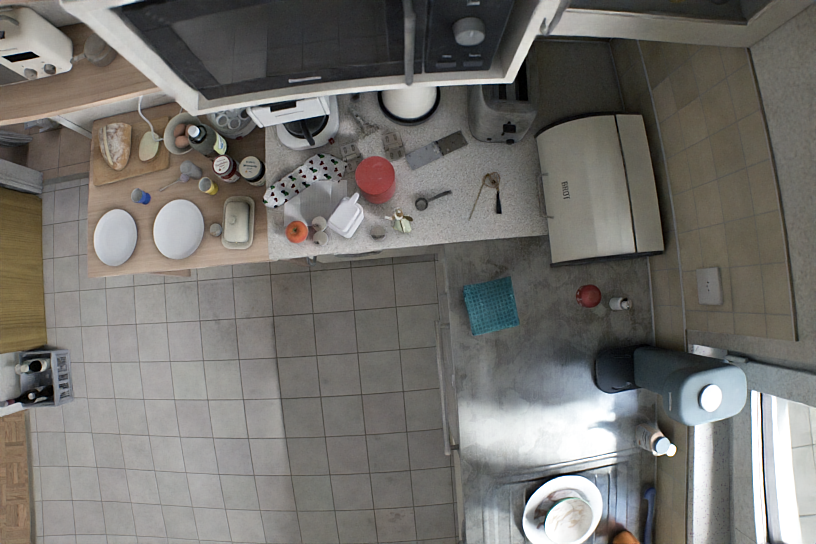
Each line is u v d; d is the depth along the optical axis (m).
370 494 2.025
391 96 1.110
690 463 0.988
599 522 1.148
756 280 0.750
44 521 1.983
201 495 2.012
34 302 1.994
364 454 2.041
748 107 0.718
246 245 1.356
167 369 2.061
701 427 0.977
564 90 1.240
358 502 2.021
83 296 2.083
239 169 1.288
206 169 1.387
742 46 0.689
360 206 1.109
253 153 1.391
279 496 2.019
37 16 0.768
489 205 1.212
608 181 1.043
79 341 2.064
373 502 2.023
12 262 1.873
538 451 1.162
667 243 1.091
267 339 2.078
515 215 1.210
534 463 1.159
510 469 1.158
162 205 1.377
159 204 1.377
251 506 2.012
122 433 2.030
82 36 0.884
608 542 1.140
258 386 2.061
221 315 2.085
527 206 1.212
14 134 2.030
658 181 1.104
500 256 1.201
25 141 2.097
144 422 2.037
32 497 1.990
